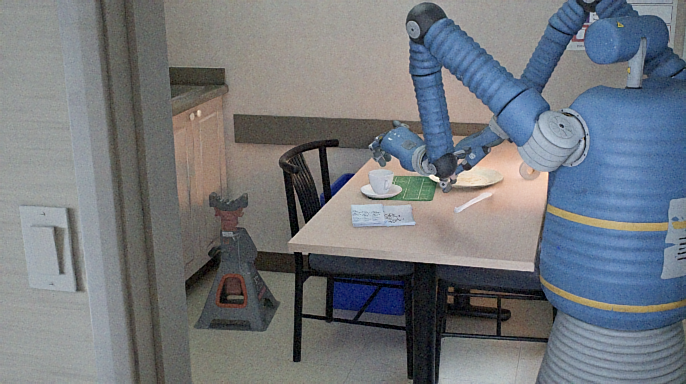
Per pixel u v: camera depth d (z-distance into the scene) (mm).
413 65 2317
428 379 2833
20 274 1158
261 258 4273
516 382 3183
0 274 1166
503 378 3213
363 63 3869
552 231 2247
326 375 3257
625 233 2103
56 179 1101
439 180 3066
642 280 2138
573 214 2167
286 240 4214
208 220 4009
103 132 1052
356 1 3799
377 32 3814
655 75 2412
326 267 3181
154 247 1146
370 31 3820
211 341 3546
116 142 1064
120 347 1134
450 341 3511
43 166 1101
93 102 1042
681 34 3496
